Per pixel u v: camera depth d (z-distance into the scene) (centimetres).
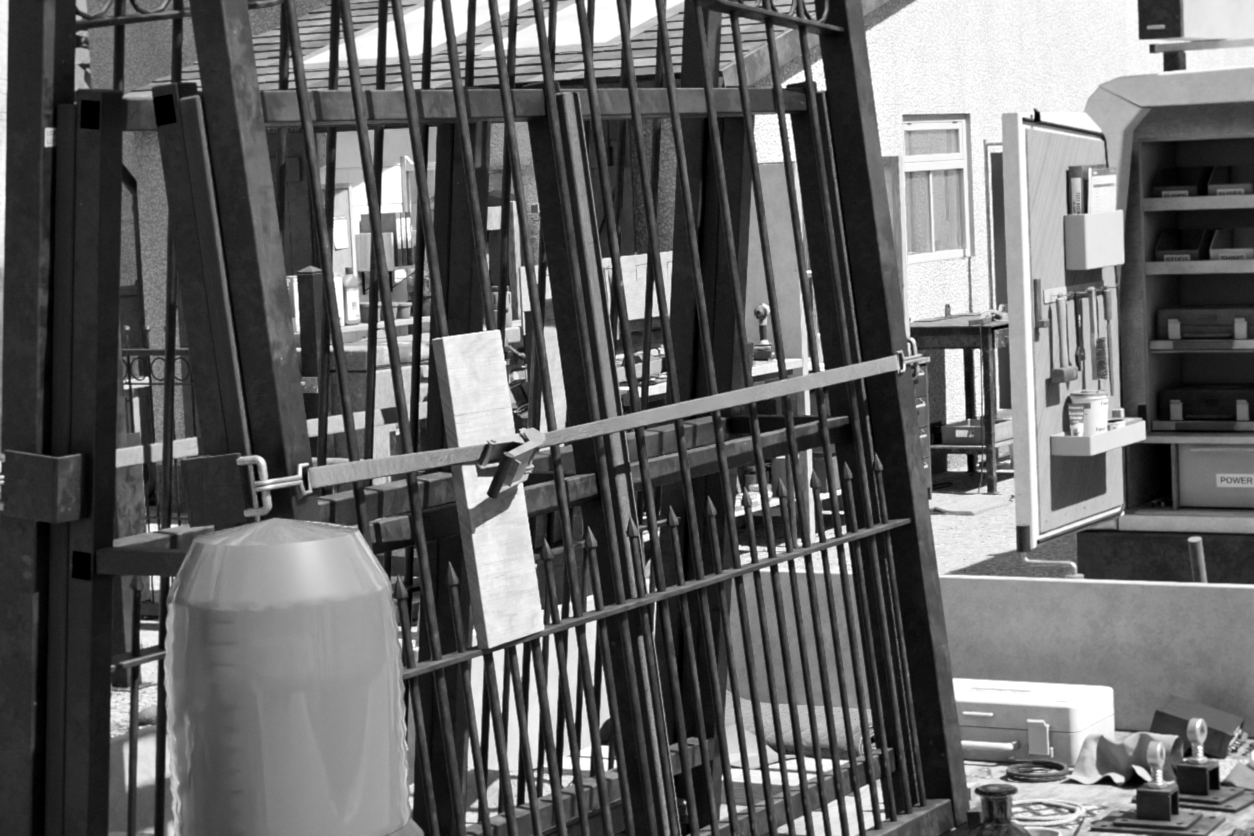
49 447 359.8
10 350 358.4
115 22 363.4
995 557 1263.7
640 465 416.8
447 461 368.9
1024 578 595.8
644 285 1297.1
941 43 1599.1
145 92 1569.4
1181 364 1001.4
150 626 1181.9
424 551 367.8
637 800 419.7
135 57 1956.7
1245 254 956.3
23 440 358.8
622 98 435.0
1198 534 945.5
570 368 418.2
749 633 437.3
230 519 340.1
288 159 1510.3
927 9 1583.4
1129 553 952.9
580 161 416.1
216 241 343.9
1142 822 501.5
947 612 604.3
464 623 433.7
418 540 367.6
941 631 488.8
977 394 1642.8
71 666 361.8
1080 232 900.7
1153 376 977.8
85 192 353.3
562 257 417.1
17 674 363.0
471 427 375.9
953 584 603.0
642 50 1436.8
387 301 366.6
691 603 507.2
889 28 1541.9
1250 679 573.1
